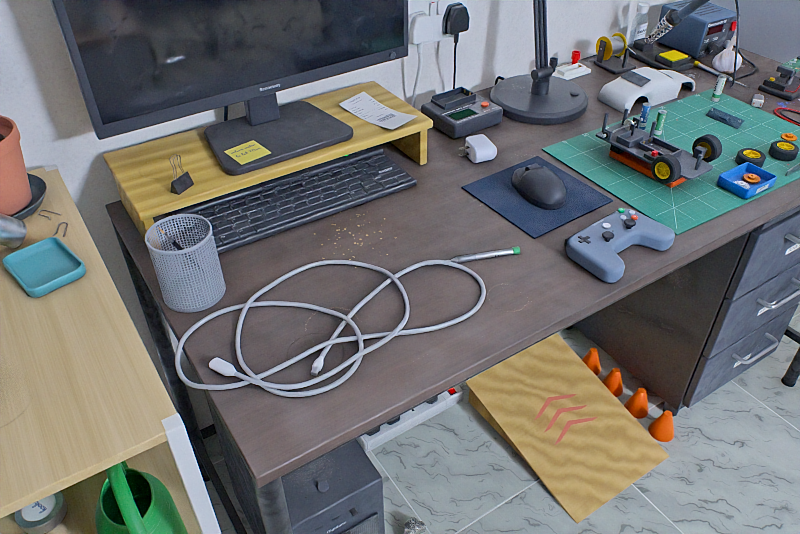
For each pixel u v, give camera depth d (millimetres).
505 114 1275
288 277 920
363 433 763
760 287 1394
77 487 943
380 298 886
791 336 1662
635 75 1310
